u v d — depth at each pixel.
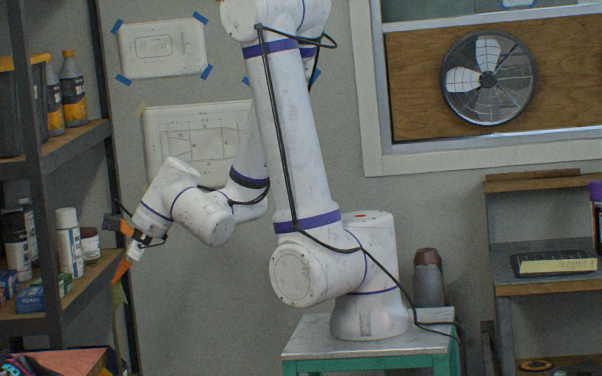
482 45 4.334
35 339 4.653
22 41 3.595
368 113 4.397
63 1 4.449
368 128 4.406
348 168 4.441
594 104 4.354
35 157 3.644
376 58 4.413
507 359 3.971
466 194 4.414
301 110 3.209
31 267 4.342
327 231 3.208
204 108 4.454
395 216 4.451
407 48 4.387
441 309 3.556
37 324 3.724
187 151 4.487
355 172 4.441
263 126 3.224
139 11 4.428
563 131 4.389
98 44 4.429
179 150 4.489
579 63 4.337
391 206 4.447
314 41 3.346
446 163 4.398
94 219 4.561
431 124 4.419
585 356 4.429
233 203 3.518
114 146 4.465
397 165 4.416
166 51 4.439
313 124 3.239
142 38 4.438
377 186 4.441
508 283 3.910
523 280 3.923
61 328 3.724
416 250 4.462
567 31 4.325
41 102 3.944
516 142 4.410
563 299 4.437
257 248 4.518
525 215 4.405
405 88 4.409
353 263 3.255
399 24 4.387
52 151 3.784
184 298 4.573
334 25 4.369
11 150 3.721
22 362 3.309
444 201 4.426
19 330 3.732
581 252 4.170
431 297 4.081
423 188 4.426
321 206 3.212
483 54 4.339
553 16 4.331
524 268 4.038
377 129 4.403
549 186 4.248
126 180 4.527
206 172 4.491
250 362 4.586
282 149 3.151
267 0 3.168
